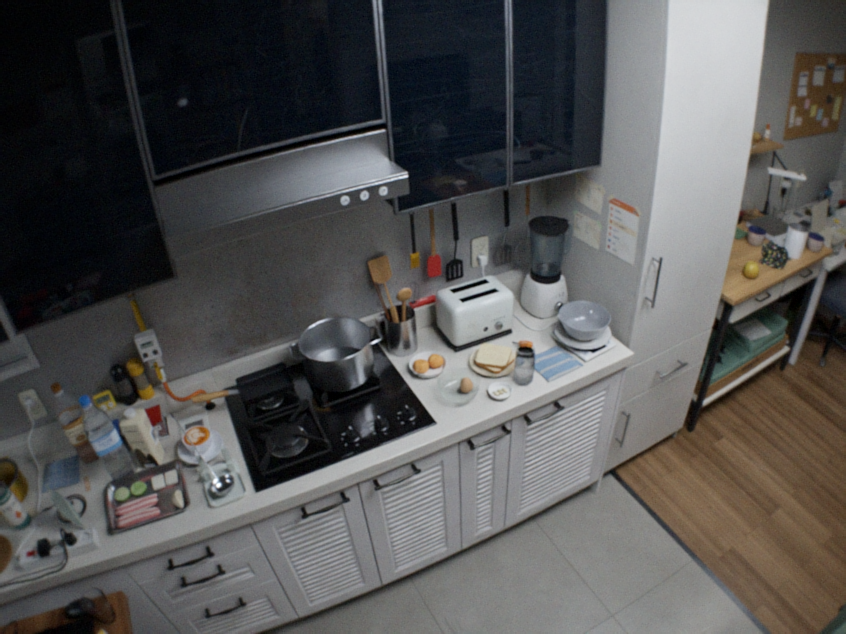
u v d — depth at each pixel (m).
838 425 2.625
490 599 2.095
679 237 1.866
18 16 0.867
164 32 1.036
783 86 2.594
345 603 2.107
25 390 1.588
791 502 2.280
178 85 1.116
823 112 2.895
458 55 1.389
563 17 1.456
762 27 1.546
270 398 1.857
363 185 1.345
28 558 1.293
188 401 1.865
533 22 1.426
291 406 1.835
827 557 2.001
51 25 0.905
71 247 1.172
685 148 1.658
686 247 1.915
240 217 1.241
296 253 1.852
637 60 1.539
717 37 1.481
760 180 2.896
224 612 1.676
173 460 1.645
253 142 1.272
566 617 1.996
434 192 1.577
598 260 2.059
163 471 1.632
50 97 0.980
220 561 1.597
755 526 2.212
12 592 1.252
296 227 1.804
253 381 1.885
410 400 1.854
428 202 1.585
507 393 1.855
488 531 2.203
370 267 1.987
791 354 3.050
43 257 1.144
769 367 3.076
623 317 2.026
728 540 2.179
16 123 0.966
